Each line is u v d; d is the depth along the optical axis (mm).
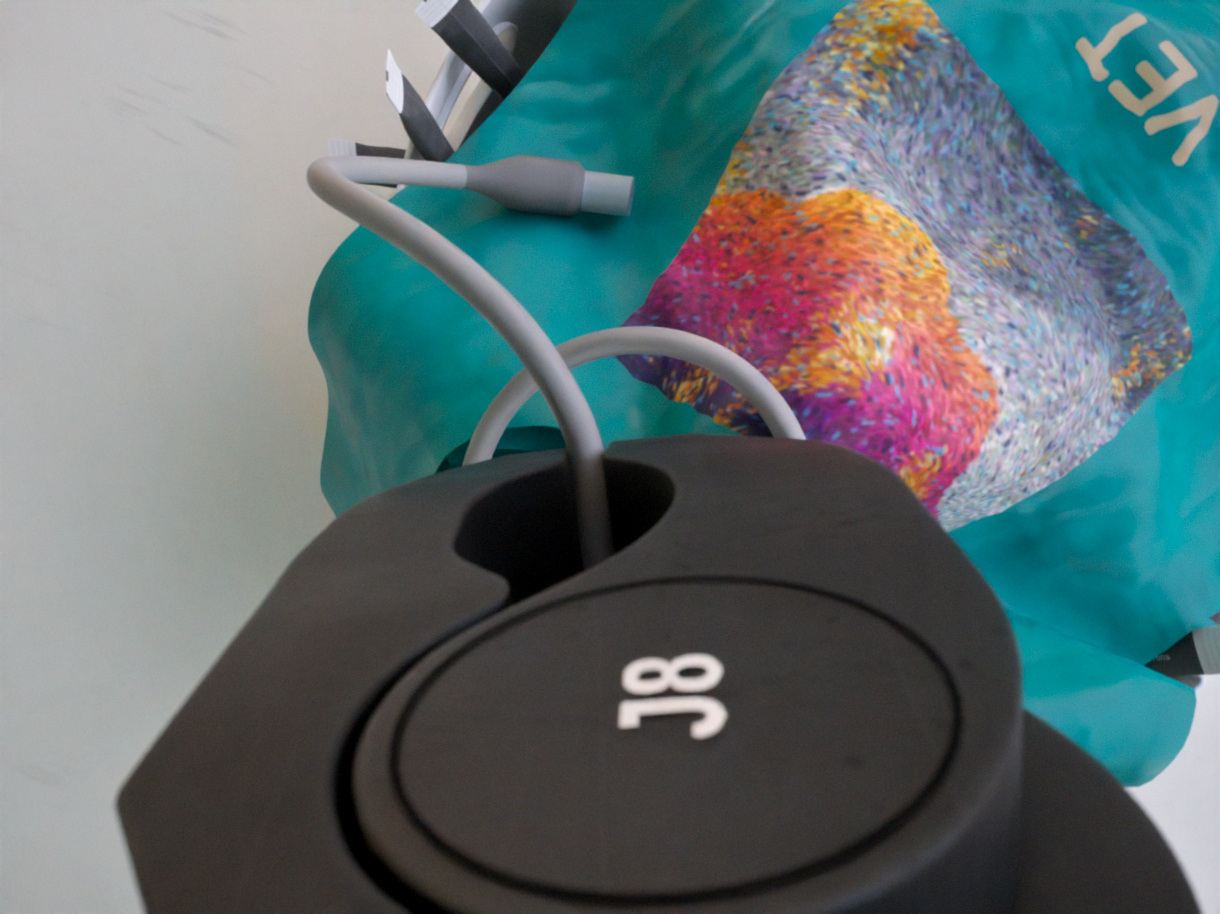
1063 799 70
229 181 341
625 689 67
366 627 81
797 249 214
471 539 108
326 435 275
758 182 225
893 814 52
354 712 68
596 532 154
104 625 331
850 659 67
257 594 336
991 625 70
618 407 223
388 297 233
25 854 326
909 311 208
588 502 153
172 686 332
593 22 251
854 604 75
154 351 336
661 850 51
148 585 333
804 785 55
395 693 70
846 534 88
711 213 232
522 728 64
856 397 199
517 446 224
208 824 58
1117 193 235
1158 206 236
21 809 326
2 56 335
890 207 217
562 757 60
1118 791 71
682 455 124
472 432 218
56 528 331
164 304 337
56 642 329
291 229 342
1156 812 364
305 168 343
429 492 118
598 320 232
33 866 326
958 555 81
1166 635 254
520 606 81
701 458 119
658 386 224
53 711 328
